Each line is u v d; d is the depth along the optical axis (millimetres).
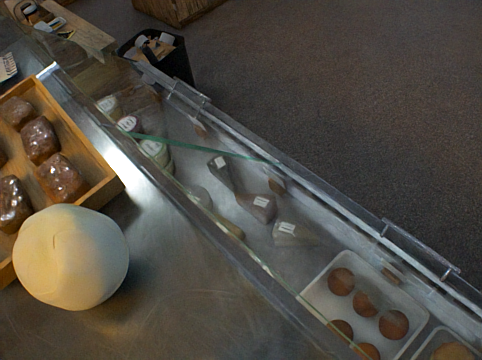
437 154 1855
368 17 2701
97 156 450
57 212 321
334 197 931
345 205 911
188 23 3120
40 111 578
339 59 2451
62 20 1611
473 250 1519
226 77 2553
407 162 1863
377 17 2682
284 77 2438
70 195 427
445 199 1696
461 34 2403
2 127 578
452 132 1918
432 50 2348
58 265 295
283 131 2152
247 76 2516
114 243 332
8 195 440
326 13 2827
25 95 621
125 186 445
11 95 606
